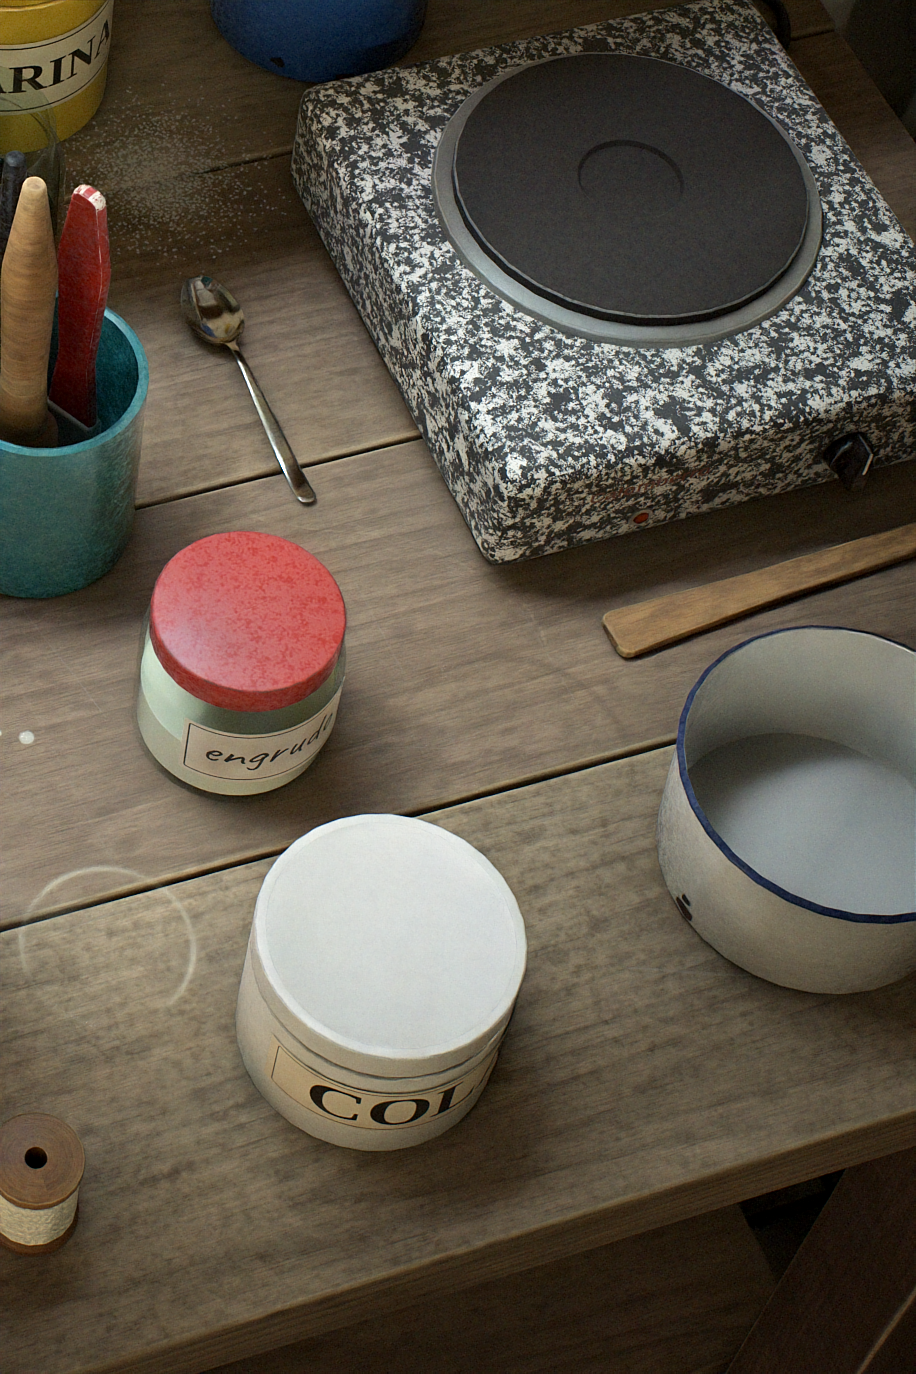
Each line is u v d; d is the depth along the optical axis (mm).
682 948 1190
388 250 1316
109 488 1238
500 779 1236
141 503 1320
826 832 1221
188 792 1227
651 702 1261
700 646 1279
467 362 1274
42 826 1216
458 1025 1082
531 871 1209
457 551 1306
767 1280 1833
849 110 1479
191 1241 1109
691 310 1281
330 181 1361
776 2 1516
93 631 1275
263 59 1476
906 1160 1495
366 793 1230
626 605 1291
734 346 1284
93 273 1185
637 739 1250
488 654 1274
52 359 1287
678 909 1200
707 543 1313
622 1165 1132
